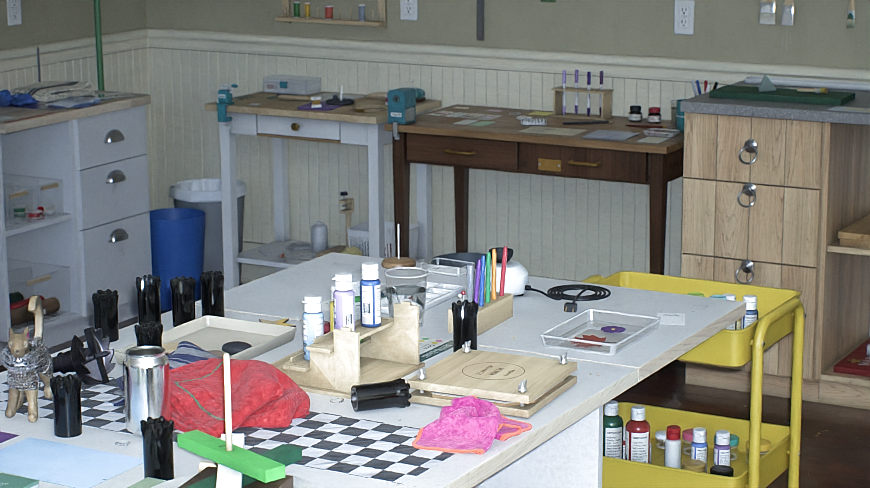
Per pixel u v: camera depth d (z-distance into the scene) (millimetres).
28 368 2855
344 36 6997
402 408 2932
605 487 3835
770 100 5782
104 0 7183
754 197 5736
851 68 6105
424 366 3153
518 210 6786
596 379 3077
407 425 2849
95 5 7015
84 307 6564
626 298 3594
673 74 6389
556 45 6591
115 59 7274
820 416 5721
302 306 3548
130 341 3316
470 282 3383
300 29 7083
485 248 6882
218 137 7357
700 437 3873
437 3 6785
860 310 6088
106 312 3297
